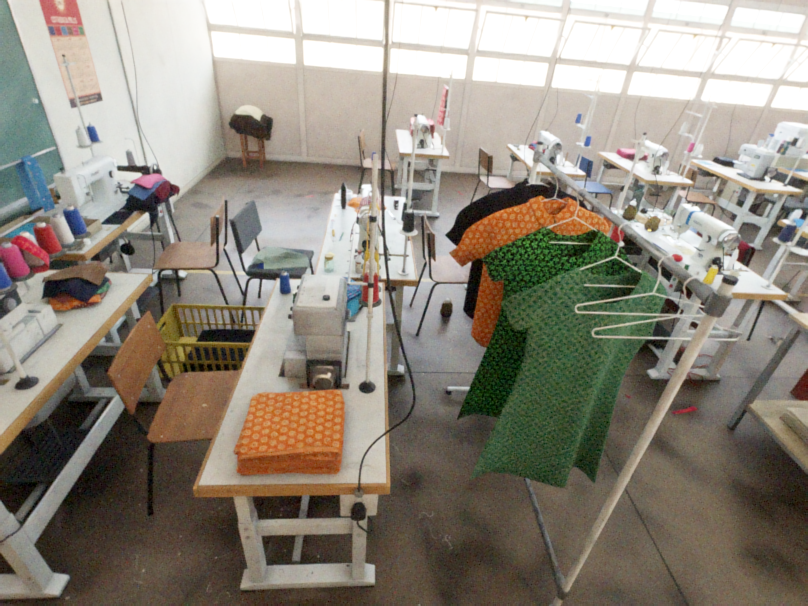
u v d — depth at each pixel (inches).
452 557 72.83
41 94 113.37
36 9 112.09
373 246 51.21
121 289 79.25
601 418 66.17
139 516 74.13
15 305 59.45
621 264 65.80
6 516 55.15
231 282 140.57
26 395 56.64
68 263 126.12
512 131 264.77
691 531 80.56
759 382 96.30
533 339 56.54
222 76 237.86
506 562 72.90
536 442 66.62
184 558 69.11
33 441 84.70
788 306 155.33
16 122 106.03
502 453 68.99
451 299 143.39
